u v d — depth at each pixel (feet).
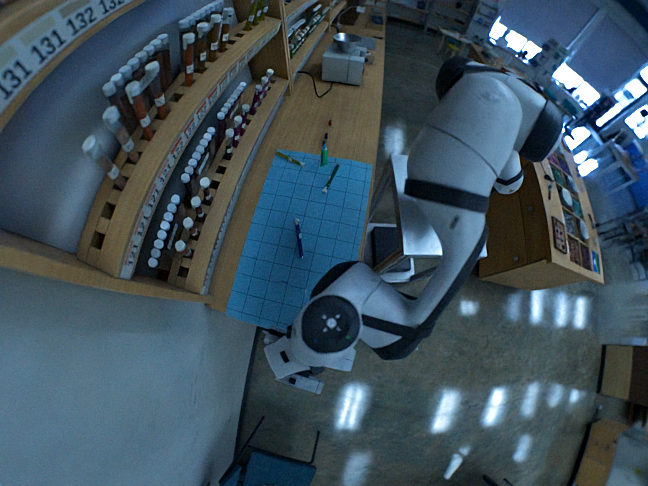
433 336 4.946
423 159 0.671
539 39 6.001
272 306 2.319
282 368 1.109
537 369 4.403
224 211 1.514
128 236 0.684
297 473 2.837
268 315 2.283
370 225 5.166
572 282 3.122
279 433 4.348
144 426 1.165
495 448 3.772
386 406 4.520
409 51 8.468
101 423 0.715
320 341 0.770
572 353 4.346
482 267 4.816
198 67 0.850
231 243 2.504
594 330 4.441
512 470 3.321
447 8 7.734
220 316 2.804
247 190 2.678
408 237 2.431
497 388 4.409
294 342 0.883
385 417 4.436
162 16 0.566
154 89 0.718
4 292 0.278
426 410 4.426
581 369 4.073
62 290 0.604
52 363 0.481
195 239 1.464
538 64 5.346
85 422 0.589
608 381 3.167
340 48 2.671
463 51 9.291
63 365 0.550
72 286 0.674
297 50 2.107
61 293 0.597
